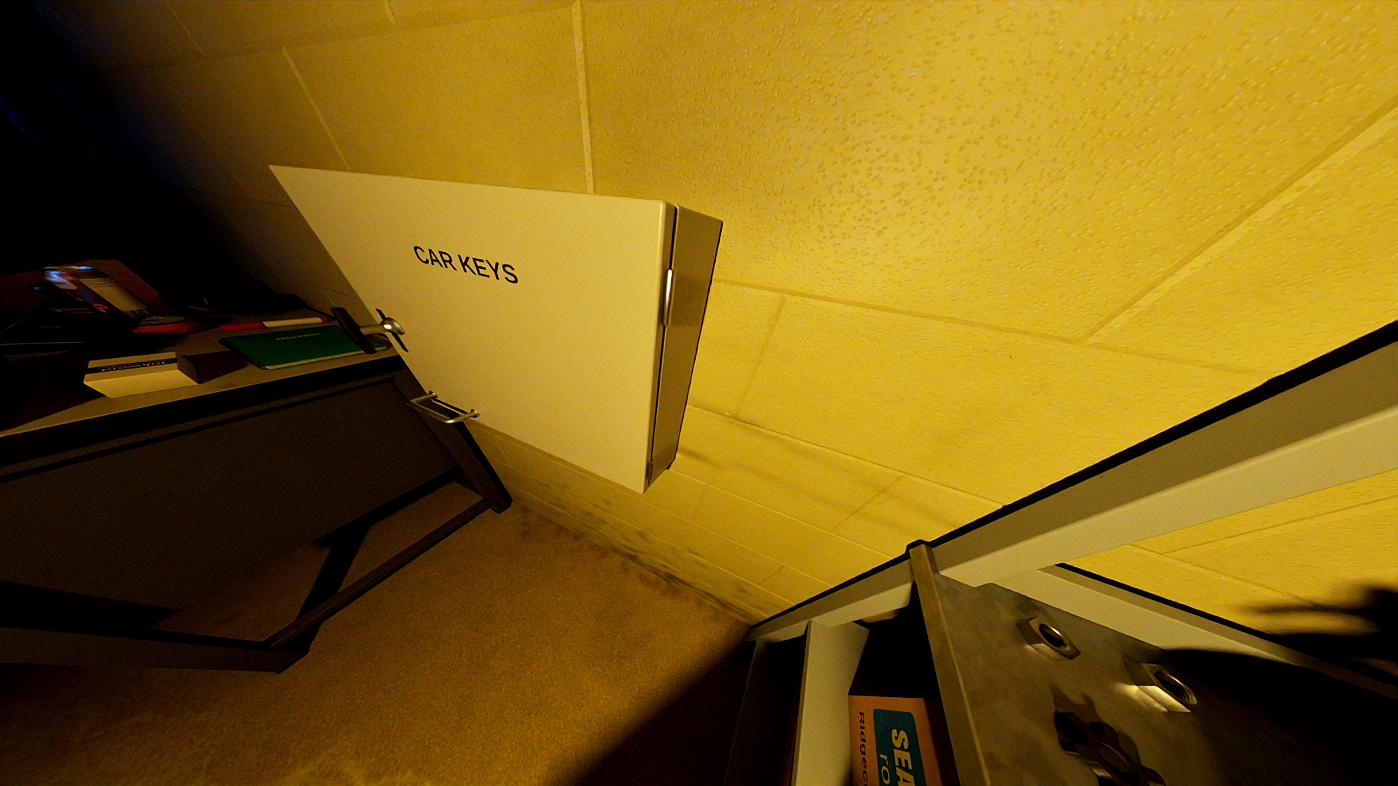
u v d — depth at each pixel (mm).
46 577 381
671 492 534
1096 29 121
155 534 441
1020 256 170
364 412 600
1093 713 215
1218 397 172
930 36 138
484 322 288
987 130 148
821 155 179
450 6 212
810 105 168
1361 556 189
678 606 863
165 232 692
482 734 608
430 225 235
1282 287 141
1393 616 201
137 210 655
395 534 952
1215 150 127
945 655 243
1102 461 217
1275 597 224
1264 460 148
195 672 636
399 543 928
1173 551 236
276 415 495
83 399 354
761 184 200
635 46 183
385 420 640
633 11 174
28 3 430
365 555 885
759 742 572
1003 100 141
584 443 362
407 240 259
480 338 311
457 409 480
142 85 438
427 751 580
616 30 183
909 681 452
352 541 916
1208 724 217
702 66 176
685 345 271
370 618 754
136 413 352
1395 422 124
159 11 332
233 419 456
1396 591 193
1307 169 121
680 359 277
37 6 426
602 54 193
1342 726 226
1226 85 117
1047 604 285
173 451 422
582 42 194
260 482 514
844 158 175
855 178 179
